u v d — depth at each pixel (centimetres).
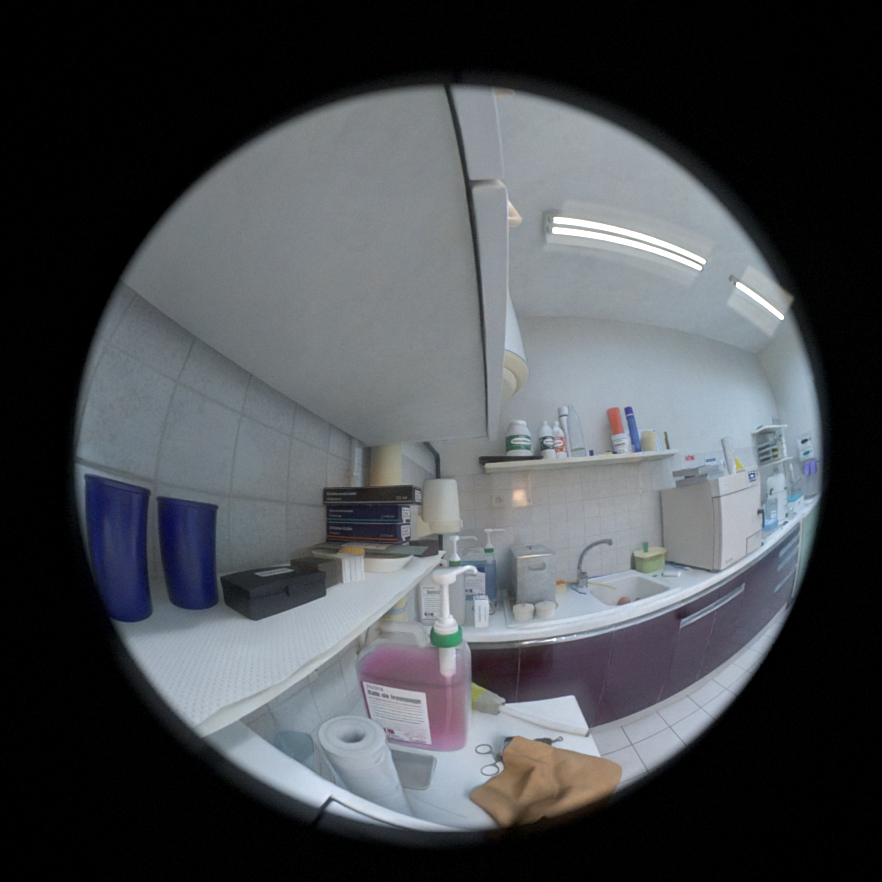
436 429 47.7
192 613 8.0
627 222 68.3
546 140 34.7
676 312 123.6
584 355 151.8
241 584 11.7
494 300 16.0
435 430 48.3
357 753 8.8
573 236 87.1
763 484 94.8
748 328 91.3
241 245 8.0
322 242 10.4
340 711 28.9
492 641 74.5
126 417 8.2
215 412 20.4
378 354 23.8
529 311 160.1
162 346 11.4
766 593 40.2
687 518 90.4
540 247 103.3
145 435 10.8
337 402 33.7
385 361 25.2
